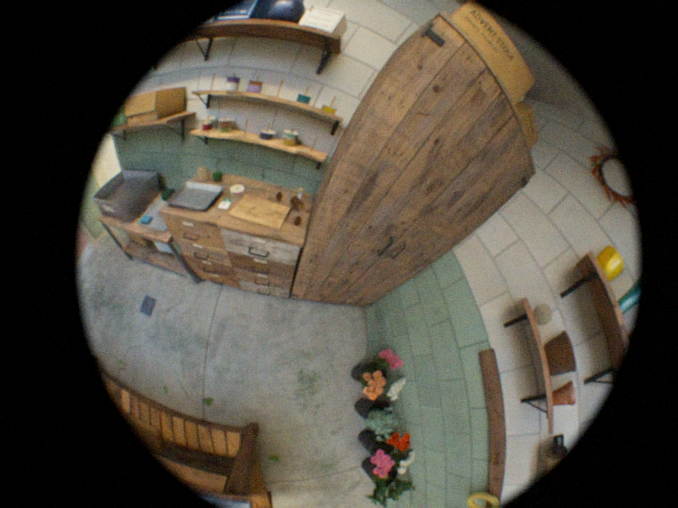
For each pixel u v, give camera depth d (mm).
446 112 263
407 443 553
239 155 625
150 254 522
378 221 638
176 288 727
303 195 919
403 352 1040
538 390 193
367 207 572
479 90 171
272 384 832
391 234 713
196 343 653
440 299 890
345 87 439
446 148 366
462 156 381
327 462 529
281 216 703
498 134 275
